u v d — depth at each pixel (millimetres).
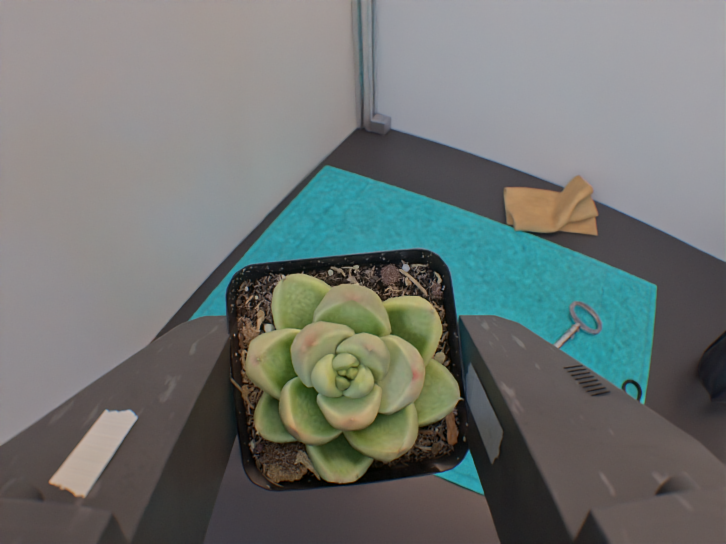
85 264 377
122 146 365
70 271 361
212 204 524
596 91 521
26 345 334
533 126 624
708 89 423
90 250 377
